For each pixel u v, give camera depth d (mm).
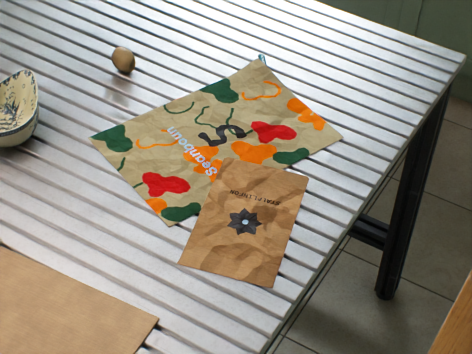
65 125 1662
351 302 2374
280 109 1718
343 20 1933
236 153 1628
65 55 1805
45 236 1473
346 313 2348
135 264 1440
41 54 1804
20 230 1485
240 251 1466
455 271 2464
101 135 1644
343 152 1643
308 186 1579
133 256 1451
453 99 2974
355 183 1589
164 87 1751
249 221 1513
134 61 1757
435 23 2776
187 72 1786
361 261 2473
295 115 1708
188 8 1938
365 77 1799
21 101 1664
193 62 1809
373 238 2274
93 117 1681
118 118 1682
